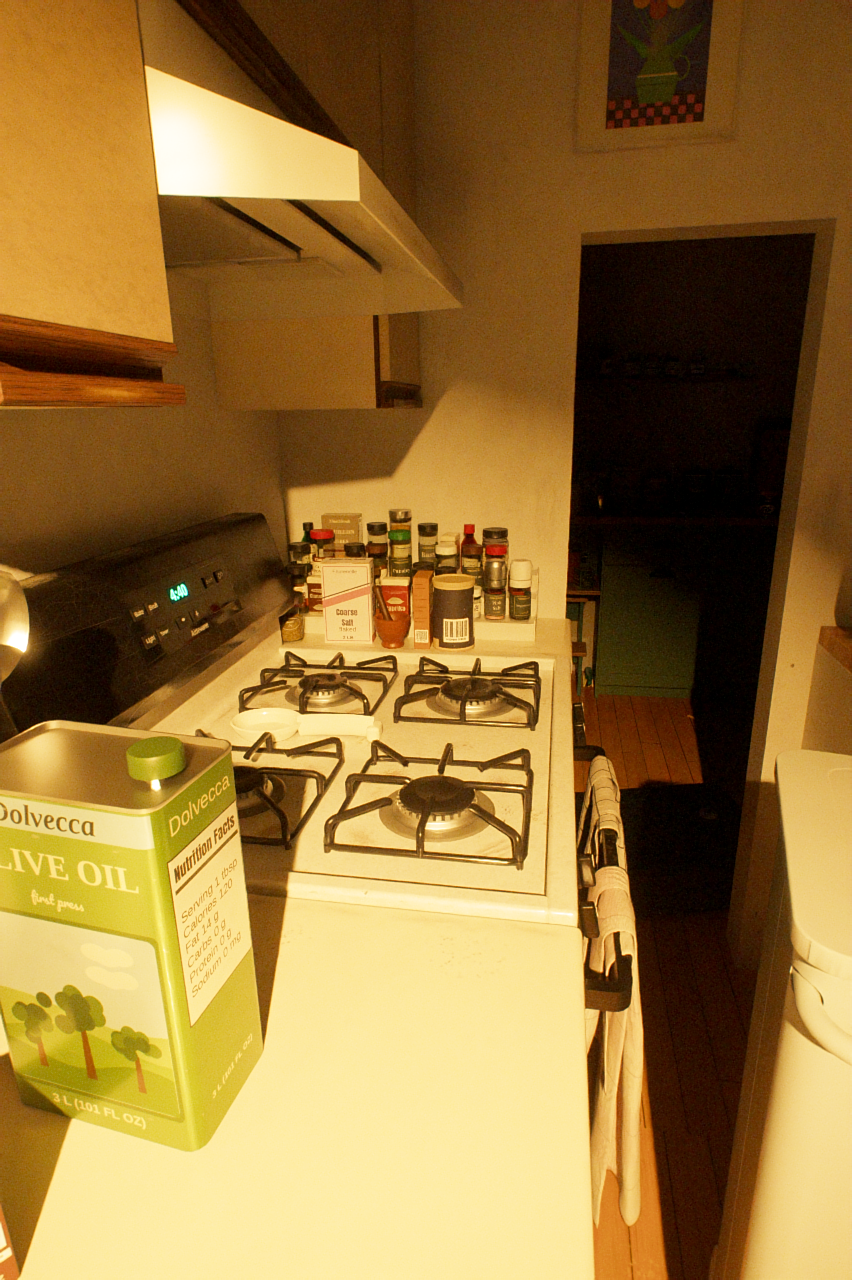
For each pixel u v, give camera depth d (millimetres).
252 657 1344
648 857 1996
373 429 1625
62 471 947
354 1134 484
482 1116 495
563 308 1487
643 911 2026
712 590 3369
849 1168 644
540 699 1239
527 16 1351
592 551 3821
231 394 1356
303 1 826
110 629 898
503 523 1638
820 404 1458
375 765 1018
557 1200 441
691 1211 1308
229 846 477
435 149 1441
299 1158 469
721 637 3426
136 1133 481
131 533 1106
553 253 1460
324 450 1659
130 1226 431
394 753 959
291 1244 420
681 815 2225
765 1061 750
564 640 1511
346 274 1235
